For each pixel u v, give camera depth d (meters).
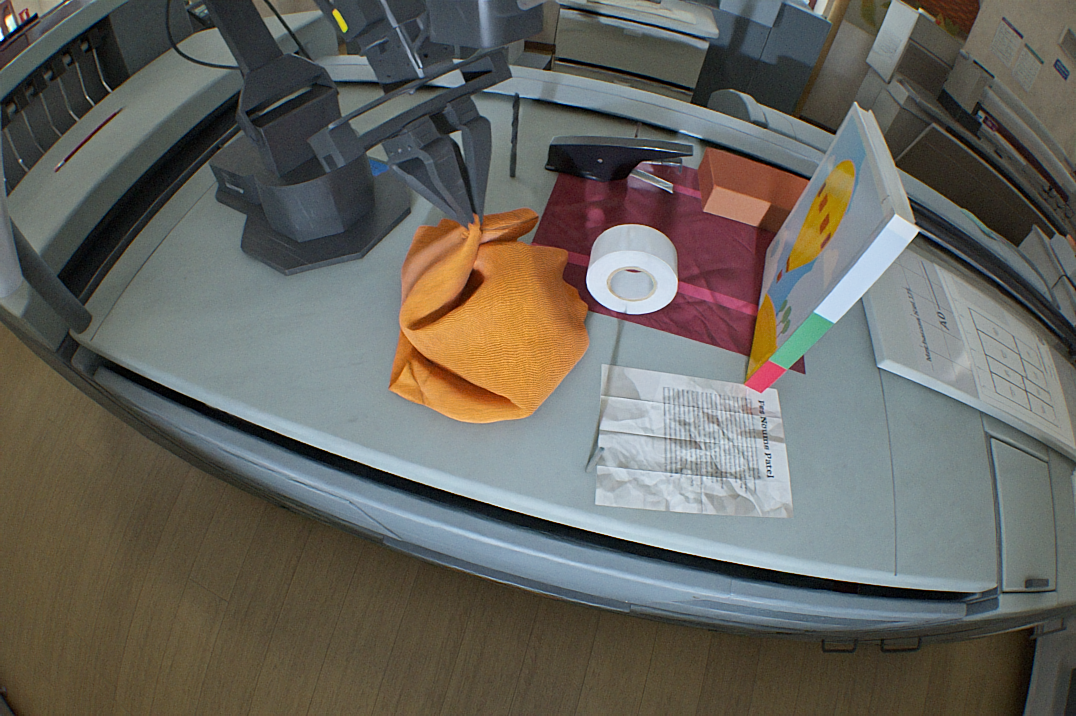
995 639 1.045
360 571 1.217
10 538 1.003
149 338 0.368
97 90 0.564
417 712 1.029
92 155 0.400
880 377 0.400
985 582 0.283
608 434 0.351
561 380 0.362
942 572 0.294
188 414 0.378
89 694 0.814
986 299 0.474
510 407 0.339
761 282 0.449
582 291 0.421
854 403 0.381
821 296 0.274
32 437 1.256
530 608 1.202
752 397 0.376
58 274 0.357
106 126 0.447
